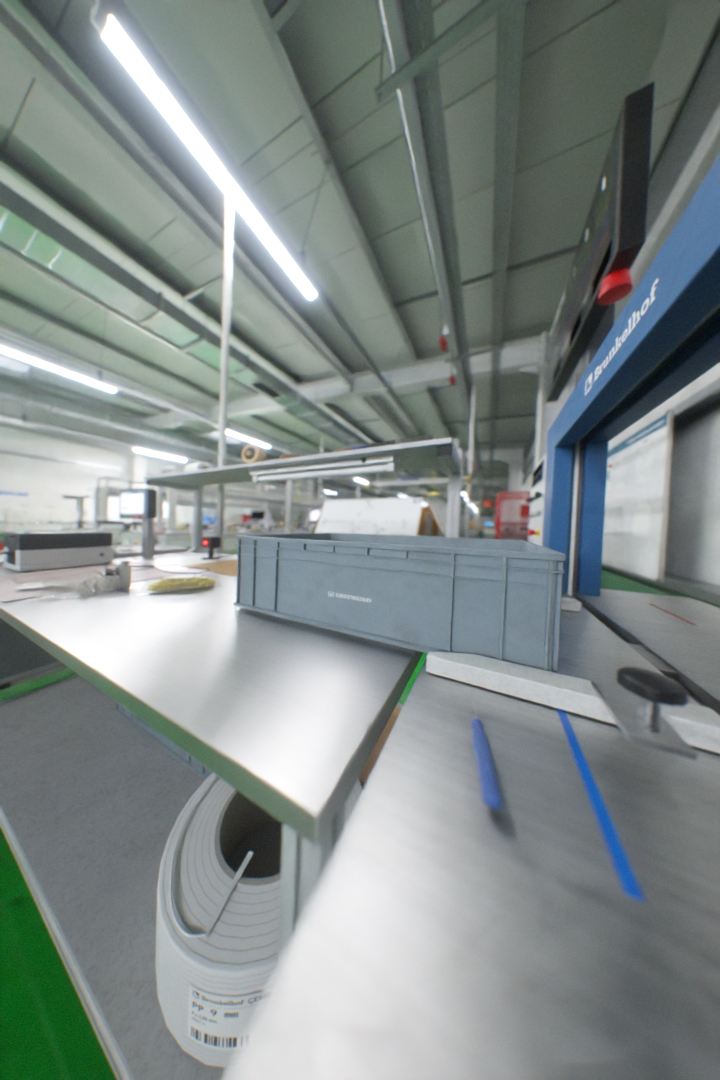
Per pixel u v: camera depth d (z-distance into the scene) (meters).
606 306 0.906
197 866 0.443
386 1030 0.102
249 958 0.351
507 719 0.268
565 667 0.371
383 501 2.861
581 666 0.375
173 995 0.361
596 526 0.772
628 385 0.460
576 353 1.152
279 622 0.515
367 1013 0.105
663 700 0.205
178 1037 0.356
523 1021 0.104
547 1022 0.104
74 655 0.374
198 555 1.487
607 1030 0.103
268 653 0.392
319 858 0.199
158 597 0.663
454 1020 0.104
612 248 0.752
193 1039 0.346
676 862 0.155
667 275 0.303
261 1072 0.093
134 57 1.150
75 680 1.153
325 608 0.480
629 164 0.715
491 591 0.354
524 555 0.331
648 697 0.210
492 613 0.354
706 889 0.144
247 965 0.345
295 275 2.143
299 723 0.256
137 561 1.226
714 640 0.475
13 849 0.584
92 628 0.467
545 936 0.126
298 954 0.119
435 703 0.290
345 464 0.888
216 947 0.359
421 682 0.328
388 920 0.130
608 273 0.790
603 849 0.161
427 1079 0.093
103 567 1.043
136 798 0.671
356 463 0.869
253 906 0.398
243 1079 0.092
